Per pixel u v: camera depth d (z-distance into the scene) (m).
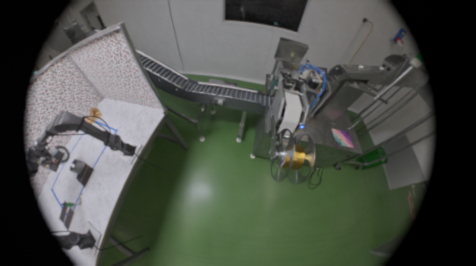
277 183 1.185
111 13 1.192
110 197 0.436
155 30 1.599
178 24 1.502
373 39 0.845
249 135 1.528
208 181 1.181
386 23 0.571
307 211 0.995
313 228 0.883
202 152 1.367
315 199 1.062
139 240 0.752
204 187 1.142
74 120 0.267
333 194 1.075
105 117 0.752
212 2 1.175
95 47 0.383
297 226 0.914
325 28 1.085
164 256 0.708
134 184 1.076
